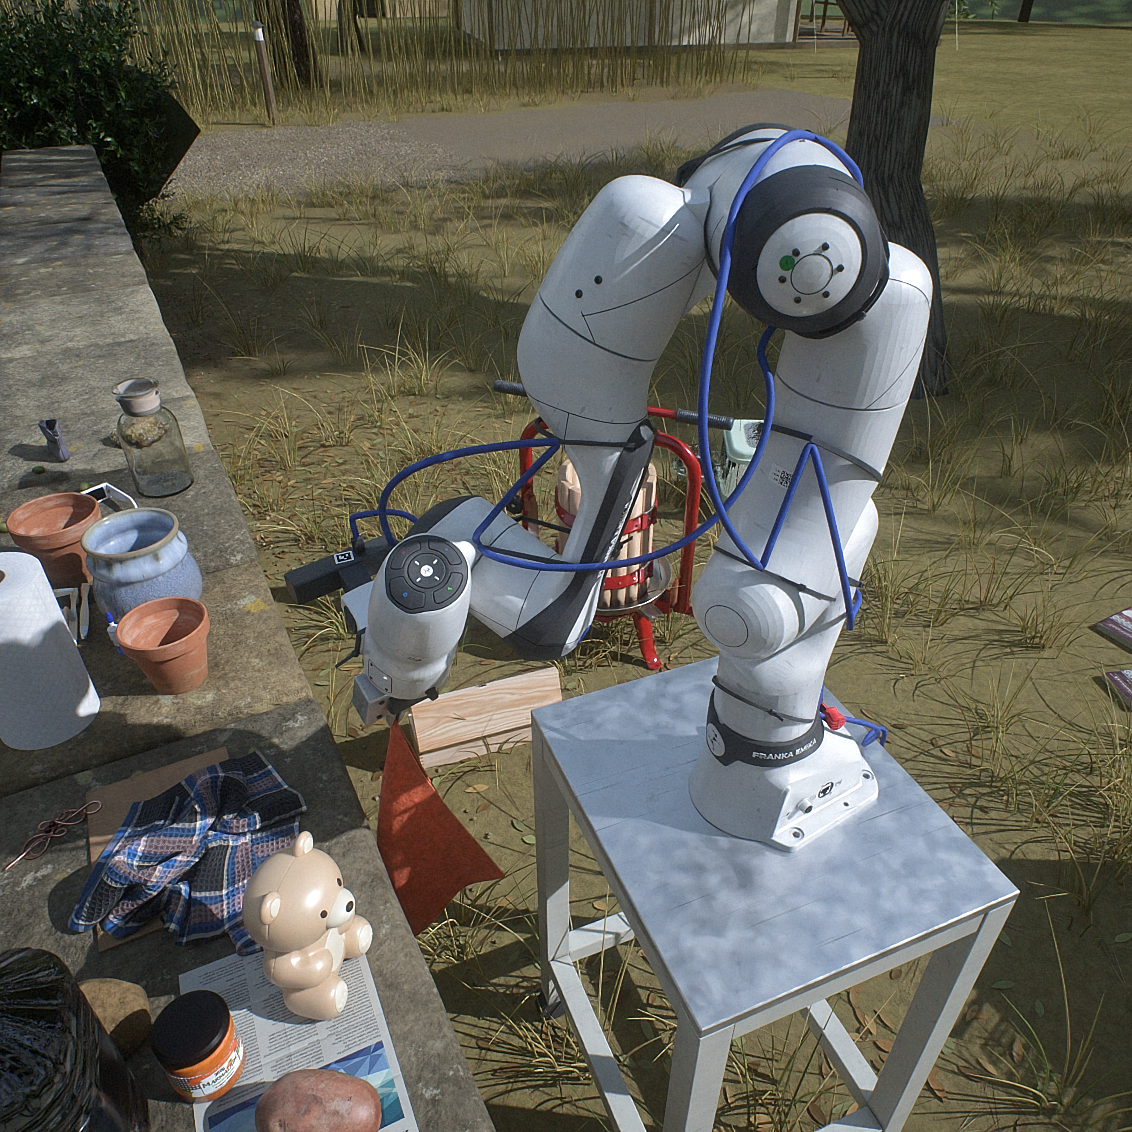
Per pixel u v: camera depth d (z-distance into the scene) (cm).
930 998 105.4
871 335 64.8
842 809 100.4
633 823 100.0
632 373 67.0
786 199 54.4
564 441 68.7
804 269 55.6
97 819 104.1
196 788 105.3
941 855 96.3
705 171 65.2
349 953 87.8
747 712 90.0
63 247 310.5
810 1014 136.6
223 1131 76.7
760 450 68.0
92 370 218.2
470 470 323.2
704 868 95.1
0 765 111.7
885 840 97.9
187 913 93.4
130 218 517.0
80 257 300.2
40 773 111.5
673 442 206.2
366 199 681.3
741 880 93.8
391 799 107.1
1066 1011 142.0
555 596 77.3
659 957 87.4
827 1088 141.6
